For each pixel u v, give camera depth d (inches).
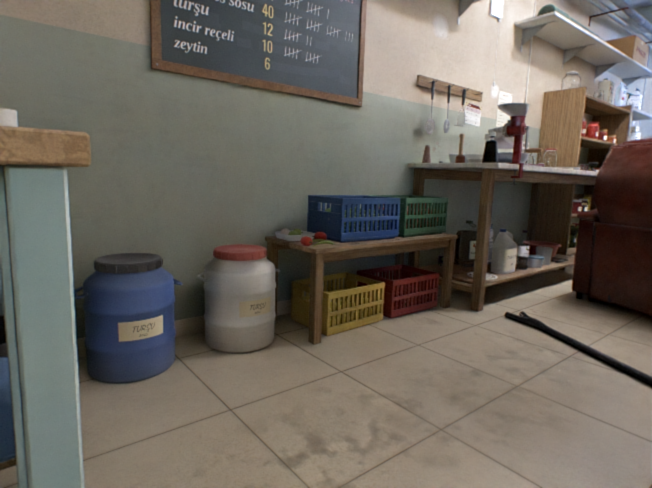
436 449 47.94
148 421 51.40
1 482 40.68
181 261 76.83
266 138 84.34
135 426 50.31
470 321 92.36
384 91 102.86
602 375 68.17
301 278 94.62
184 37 71.57
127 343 59.30
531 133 150.76
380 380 63.90
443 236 96.41
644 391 63.30
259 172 84.38
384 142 105.21
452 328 87.57
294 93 86.27
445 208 100.28
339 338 80.02
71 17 61.61
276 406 55.72
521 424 53.50
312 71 88.64
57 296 14.90
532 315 98.08
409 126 110.16
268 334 74.44
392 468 44.54
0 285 58.33
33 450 15.07
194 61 73.15
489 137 101.32
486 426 52.80
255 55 80.11
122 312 58.37
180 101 72.90
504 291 118.96
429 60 111.57
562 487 42.60
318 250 73.66
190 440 48.04
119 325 58.62
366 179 103.06
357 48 95.37
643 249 96.67
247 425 51.28
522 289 121.91
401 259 111.71
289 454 46.21
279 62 83.50
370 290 86.25
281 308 92.09
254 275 70.43
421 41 108.67
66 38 61.57
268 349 73.85
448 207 125.61
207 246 79.58
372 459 45.75
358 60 96.02
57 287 14.86
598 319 96.81
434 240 94.16
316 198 86.61
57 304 14.93
